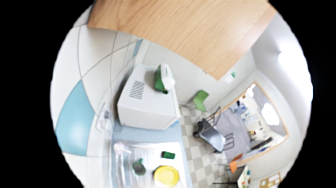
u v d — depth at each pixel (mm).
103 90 185
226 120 3779
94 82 116
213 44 98
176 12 56
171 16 60
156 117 391
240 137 3635
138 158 340
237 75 1848
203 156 1536
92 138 109
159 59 1252
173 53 1214
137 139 420
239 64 1544
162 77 405
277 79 763
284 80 504
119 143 258
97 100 152
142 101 353
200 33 83
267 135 3353
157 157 414
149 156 390
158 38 82
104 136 214
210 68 135
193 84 1882
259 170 648
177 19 64
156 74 491
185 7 50
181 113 2147
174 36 84
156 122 441
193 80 1783
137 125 438
